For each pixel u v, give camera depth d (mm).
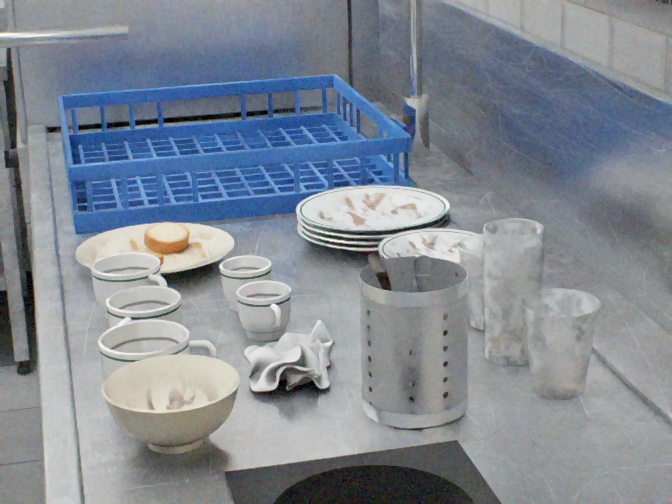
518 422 1286
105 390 1239
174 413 1192
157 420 1196
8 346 3815
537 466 1201
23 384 3560
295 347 1401
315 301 1613
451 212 1911
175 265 1733
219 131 2404
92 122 2525
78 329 1552
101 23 2472
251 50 2550
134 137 2373
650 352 1415
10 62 3922
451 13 2114
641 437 1248
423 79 2307
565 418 1291
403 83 2437
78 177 1873
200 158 1903
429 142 2209
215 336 1518
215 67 2544
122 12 2474
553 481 1174
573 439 1249
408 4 2138
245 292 1520
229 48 2539
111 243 1812
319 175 2110
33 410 3404
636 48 1529
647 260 1502
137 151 2315
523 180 1870
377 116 2126
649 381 1346
